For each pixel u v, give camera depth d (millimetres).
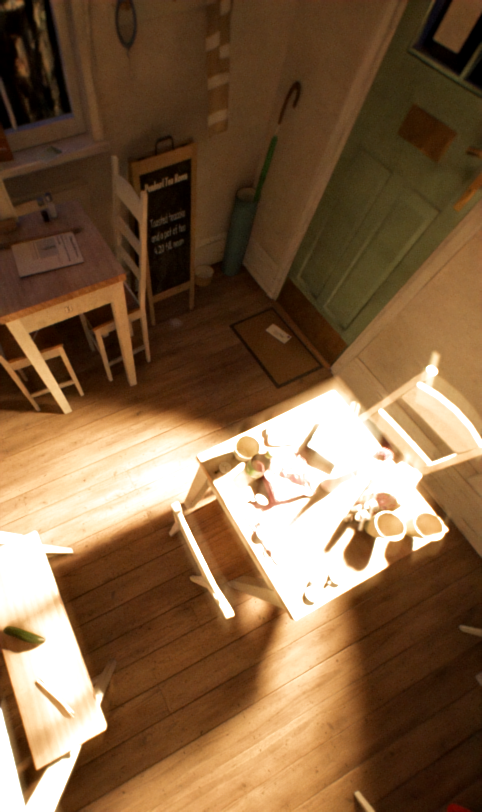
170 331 1990
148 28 1107
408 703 1303
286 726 1278
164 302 2075
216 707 1301
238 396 1822
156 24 1107
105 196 1524
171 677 1340
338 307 1653
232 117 1466
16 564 1061
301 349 1926
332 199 1432
